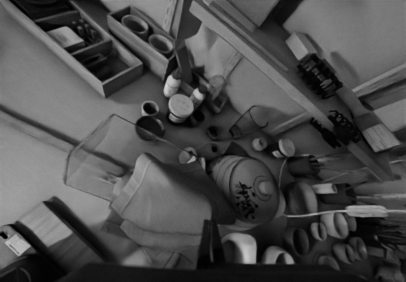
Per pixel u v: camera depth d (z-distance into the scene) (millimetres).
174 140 454
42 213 271
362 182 560
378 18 269
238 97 567
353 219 614
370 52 309
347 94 297
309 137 554
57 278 243
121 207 207
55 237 267
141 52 452
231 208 264
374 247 634
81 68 360
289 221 523
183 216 147
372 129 237
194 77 556
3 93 321
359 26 288
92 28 442
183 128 481
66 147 327
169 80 438
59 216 284
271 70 250
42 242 258
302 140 580
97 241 302
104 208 327
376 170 300
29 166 298
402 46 280
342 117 259
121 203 207
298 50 296
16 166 290
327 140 270
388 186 551
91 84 396
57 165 318
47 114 343
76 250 273
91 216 312
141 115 439
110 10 521
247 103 569
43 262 241
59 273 247
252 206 272
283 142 539
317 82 274
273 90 481
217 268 56
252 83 497
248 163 312
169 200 163
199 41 468
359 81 356
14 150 297
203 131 509
